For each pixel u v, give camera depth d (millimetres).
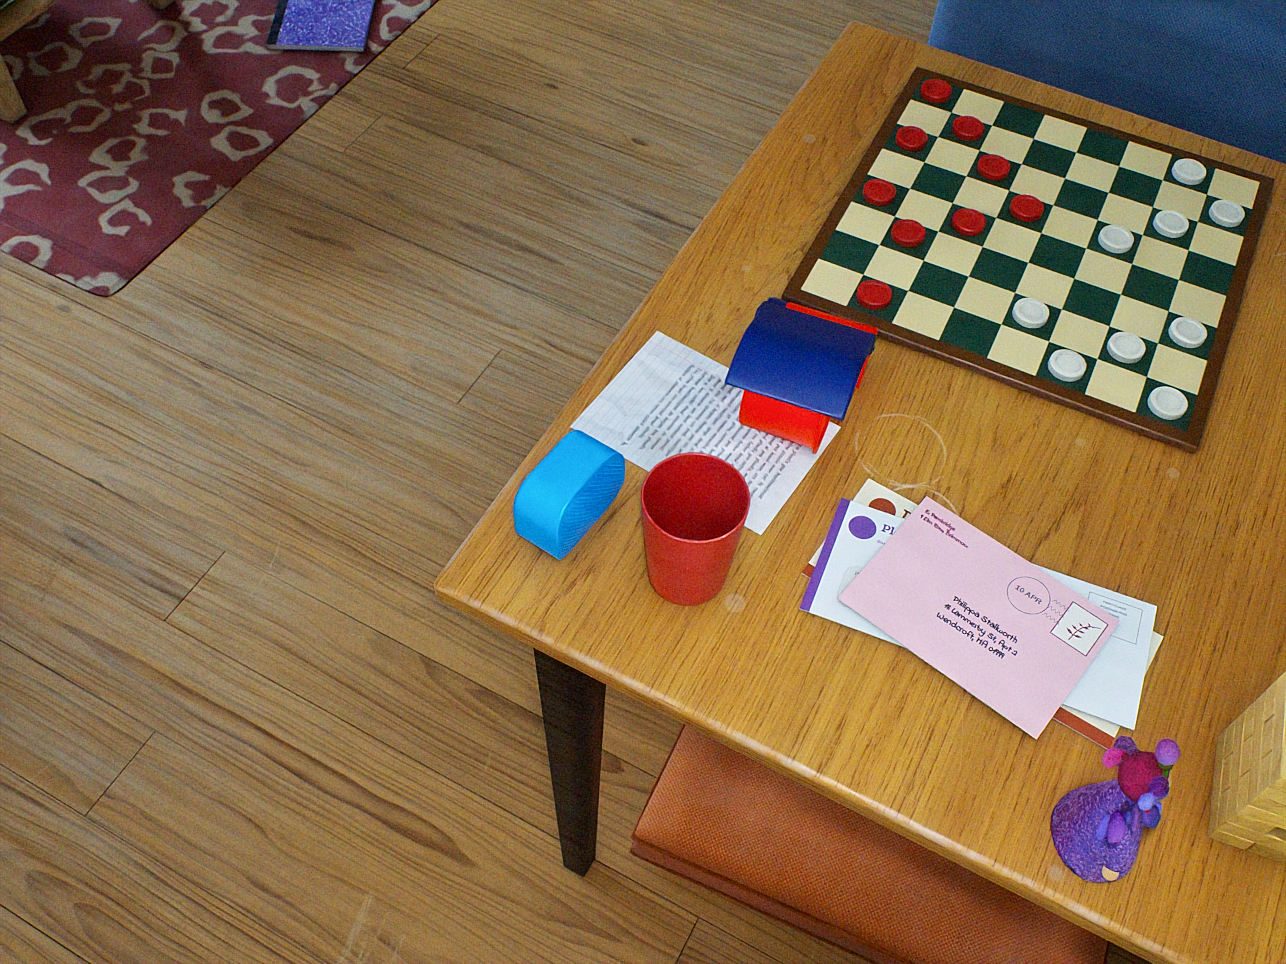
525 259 2100
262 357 1958
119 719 1597
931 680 856
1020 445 978
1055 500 948
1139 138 1187
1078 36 1683
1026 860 785
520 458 1857
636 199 2195
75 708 1604
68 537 1754
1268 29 1577
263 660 1651
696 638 870
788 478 952
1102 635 873
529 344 1989
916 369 1021
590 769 1229
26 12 2224
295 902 1469
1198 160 1171
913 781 813
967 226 1100
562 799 1298
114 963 1423
